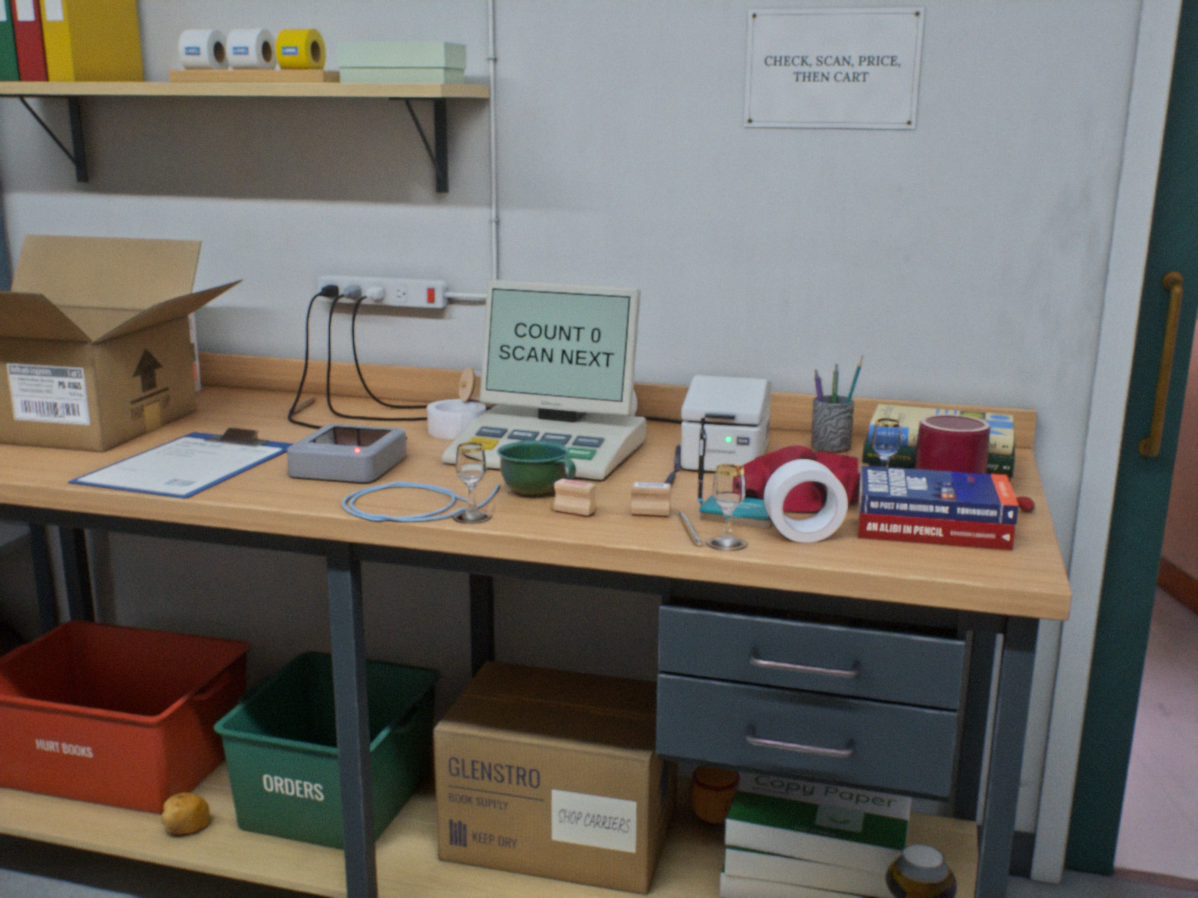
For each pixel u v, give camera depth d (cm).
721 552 163.5
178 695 260.3
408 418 228.9
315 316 248.7
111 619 285.4
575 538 168.4
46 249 239.1
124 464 199.4
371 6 227.6
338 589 184.9
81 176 251.9
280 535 186.3
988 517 164.5
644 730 209.9
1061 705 227.1
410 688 243.9
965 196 208.3
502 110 226.2
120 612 284.1
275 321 251.6
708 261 223.5
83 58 223.2
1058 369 212.0
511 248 233.2
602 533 170.4
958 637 160.8
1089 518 216.3
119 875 238.2
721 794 225.0
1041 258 207.8
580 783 205.4
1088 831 238.2
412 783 236.1
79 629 263.1
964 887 211.1
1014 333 212.4
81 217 257.4
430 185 234.2
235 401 242.9
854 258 216.3
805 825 202.2
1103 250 204.8
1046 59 199.1
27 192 259.3
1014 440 197.8
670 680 172.4
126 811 231.8
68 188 256.3
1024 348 212.6
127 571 280.2
